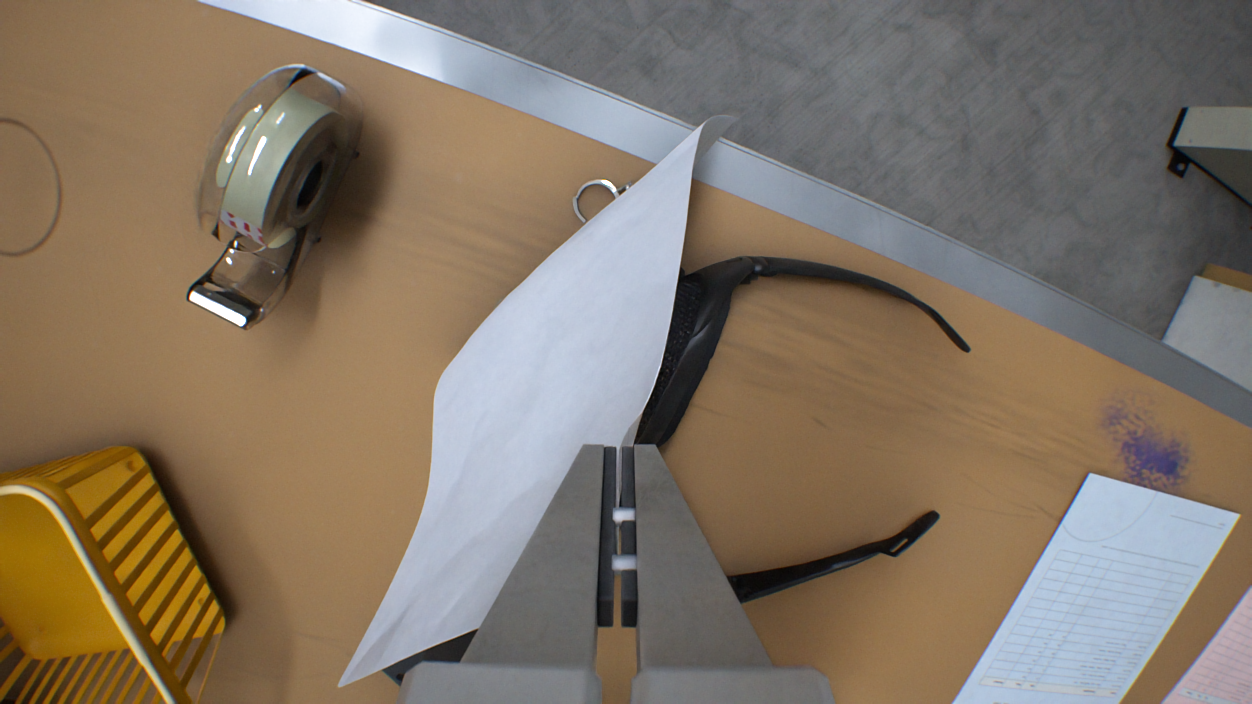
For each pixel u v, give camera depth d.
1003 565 0.354
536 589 0.073
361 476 0.303
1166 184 1.215
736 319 0.294
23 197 0.249
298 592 0.321
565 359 0.194
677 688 0.059
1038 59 1.119
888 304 0.297
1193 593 0.380
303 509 0.307
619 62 1.072
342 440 0.297
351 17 0.241
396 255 0.272
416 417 0.296
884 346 0.304
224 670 0.334
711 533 0.329
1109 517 0.349
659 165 0.221
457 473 0.227
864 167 1.161
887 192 1.179
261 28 0.239
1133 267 1.268
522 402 0.206
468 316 0.283
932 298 0.298
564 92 0.257
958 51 1.105
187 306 0.271
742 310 0.293
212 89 0.244
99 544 0.231
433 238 0.271
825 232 0.284
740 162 0.271
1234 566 0.378
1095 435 0.331
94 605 0.312
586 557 0.079
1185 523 0.357
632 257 0.186
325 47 0.244
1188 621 0.389
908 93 1.124
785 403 0.309
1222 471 0.350
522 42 1.050
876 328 0.301
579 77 1.075
